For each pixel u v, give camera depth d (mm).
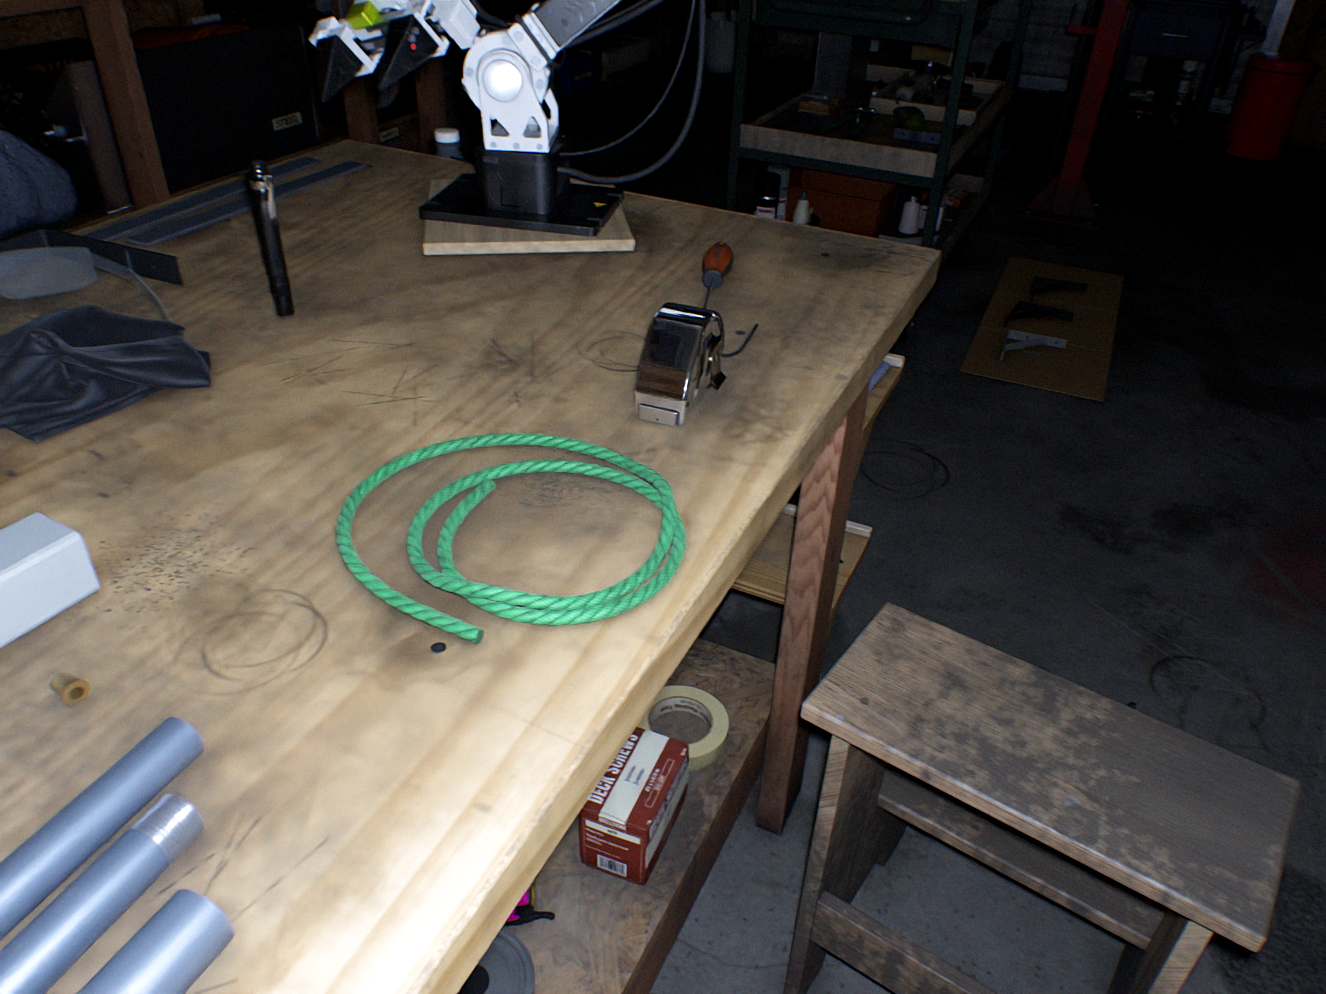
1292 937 1267
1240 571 1899
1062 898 1027
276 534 572
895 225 2946
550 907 1022
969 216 2951
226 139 2678
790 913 1270
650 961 1026
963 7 2172
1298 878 1340
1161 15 4054
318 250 937
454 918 379
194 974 344
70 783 424
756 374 759
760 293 890
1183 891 744
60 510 584
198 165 2620
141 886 374
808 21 2365
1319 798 1454
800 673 1196
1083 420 2366
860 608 1769
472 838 408
